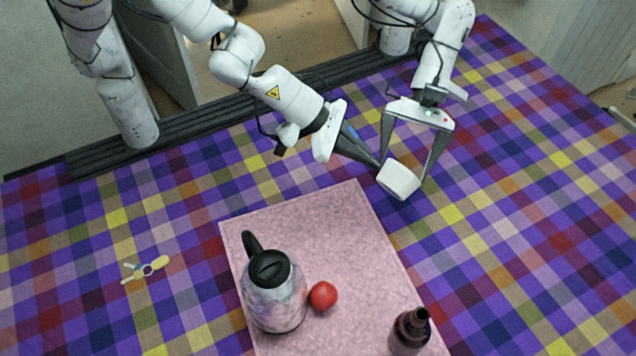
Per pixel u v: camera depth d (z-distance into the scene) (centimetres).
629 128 223.7
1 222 107.3
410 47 138.6
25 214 108.6
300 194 111.9
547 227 106.0
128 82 99.2
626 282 97.6
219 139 122.7
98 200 111.0
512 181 114.0
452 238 104.4
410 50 137.7
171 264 100.8
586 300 95.3
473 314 93.7
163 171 116.3
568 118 126.9
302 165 117.3
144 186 113.5
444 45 88.6
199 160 118.4
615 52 225.7
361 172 115.8
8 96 160.0
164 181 114.4
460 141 121.9
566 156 118.7
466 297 95.9
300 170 116.3
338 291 96.5
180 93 233.1
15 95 161.1
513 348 89.6
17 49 149.7
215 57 72.3
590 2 173.7
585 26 186.9
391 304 94.7
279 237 104.3
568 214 108.1
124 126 107.8
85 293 96.7
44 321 93.1
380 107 129.7
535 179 114.3
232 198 111.2
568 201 110.3
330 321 92.7
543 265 100.2
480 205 109.7
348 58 137.3
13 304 95.2
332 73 132.5
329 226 106.0
